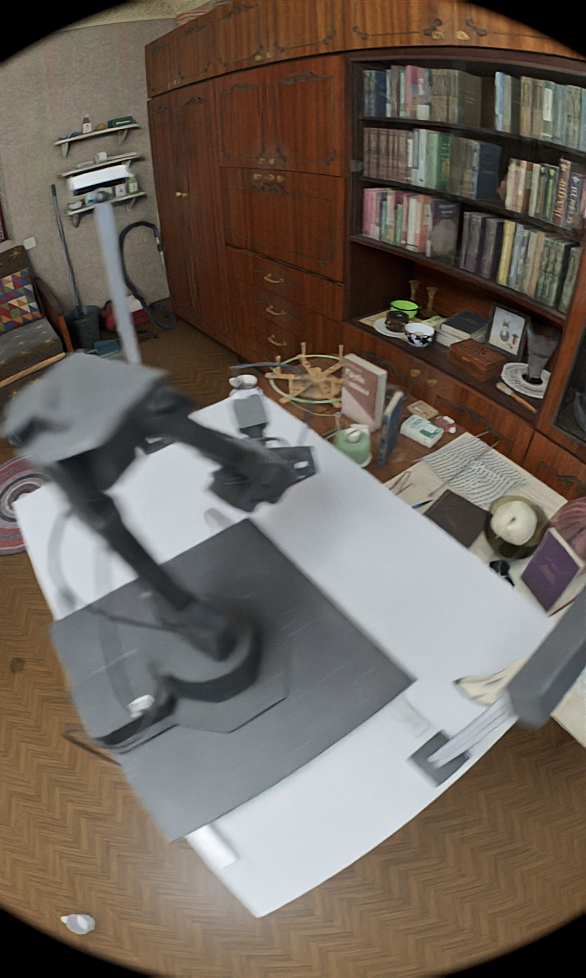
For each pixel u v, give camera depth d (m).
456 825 1.036
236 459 0.433
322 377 1.669
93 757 1.204
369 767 0.510
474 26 0.662
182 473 0.899
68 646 0.605
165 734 0.520
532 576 1.046
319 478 0.881
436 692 0.580
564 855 0.881
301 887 0.390
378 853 0.995
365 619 0.670
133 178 2.602
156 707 0.481
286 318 2.149
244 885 0.392
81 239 2.788
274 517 0.816
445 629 0.651
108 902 0.831
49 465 0.256
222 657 0.508
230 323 2.616
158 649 0.526
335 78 1.123
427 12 0.712
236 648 0.529
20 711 1.289
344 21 0.913
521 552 1.155
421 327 1.676
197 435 0.363
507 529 1.001
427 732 0.539
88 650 0.603
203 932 0.792
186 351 2.952
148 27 1.820
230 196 1.976
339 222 1.551
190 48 1.490
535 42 0.586
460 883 0.886
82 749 1.219
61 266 2.822
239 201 1.945
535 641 0.622
